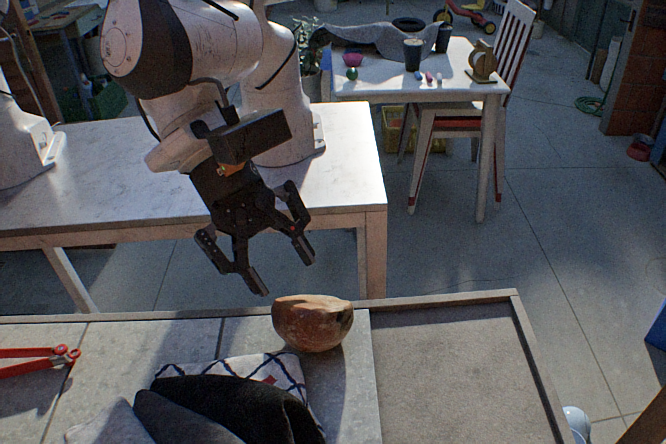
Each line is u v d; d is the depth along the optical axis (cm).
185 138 42.9
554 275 195.4
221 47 41.7
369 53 198.4
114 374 50.7
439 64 191.3
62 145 86.8
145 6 34.1
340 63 187.1
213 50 40.8
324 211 74.5
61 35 219.7
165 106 47.0
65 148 86.0
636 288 191.0
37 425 44.2
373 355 56.2
